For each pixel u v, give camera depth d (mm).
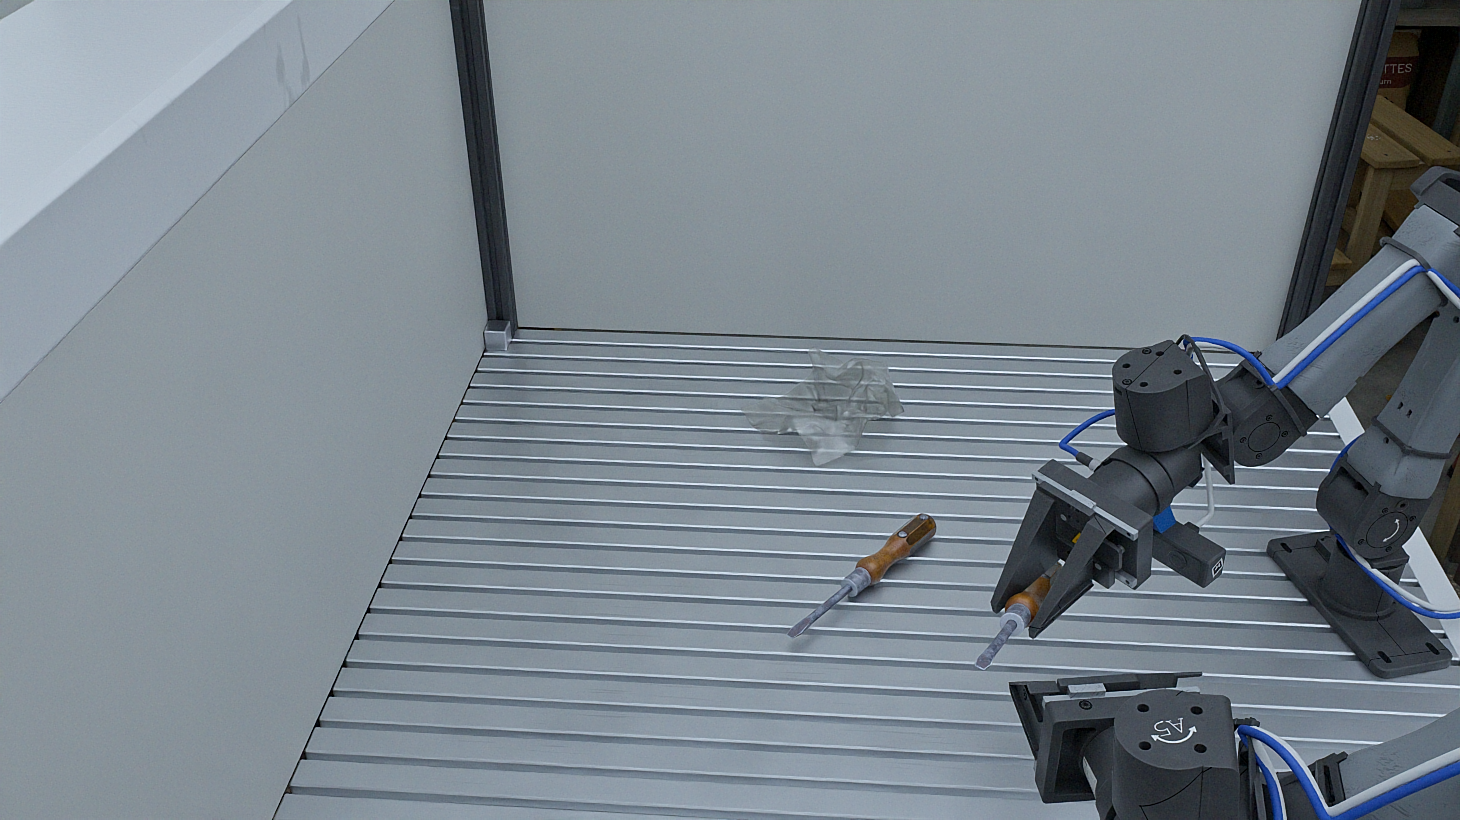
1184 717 735
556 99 1526
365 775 1086
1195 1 1414
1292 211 1534
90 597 774
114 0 189
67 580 749
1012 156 1523
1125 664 1189
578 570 1307
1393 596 1187
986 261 1598
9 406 690
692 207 1588
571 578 1289
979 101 1491
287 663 1068
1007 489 1406
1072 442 1480
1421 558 1314
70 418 746
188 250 877
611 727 1129
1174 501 1388
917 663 1196
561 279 1654
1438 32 3967
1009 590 1062
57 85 160
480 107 1507
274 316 1017
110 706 801
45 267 135
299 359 1069
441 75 1426
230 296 941
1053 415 1523
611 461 1453
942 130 1512
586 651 1205
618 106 1525
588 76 1509
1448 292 1022
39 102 155
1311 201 1523
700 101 1515
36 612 721
